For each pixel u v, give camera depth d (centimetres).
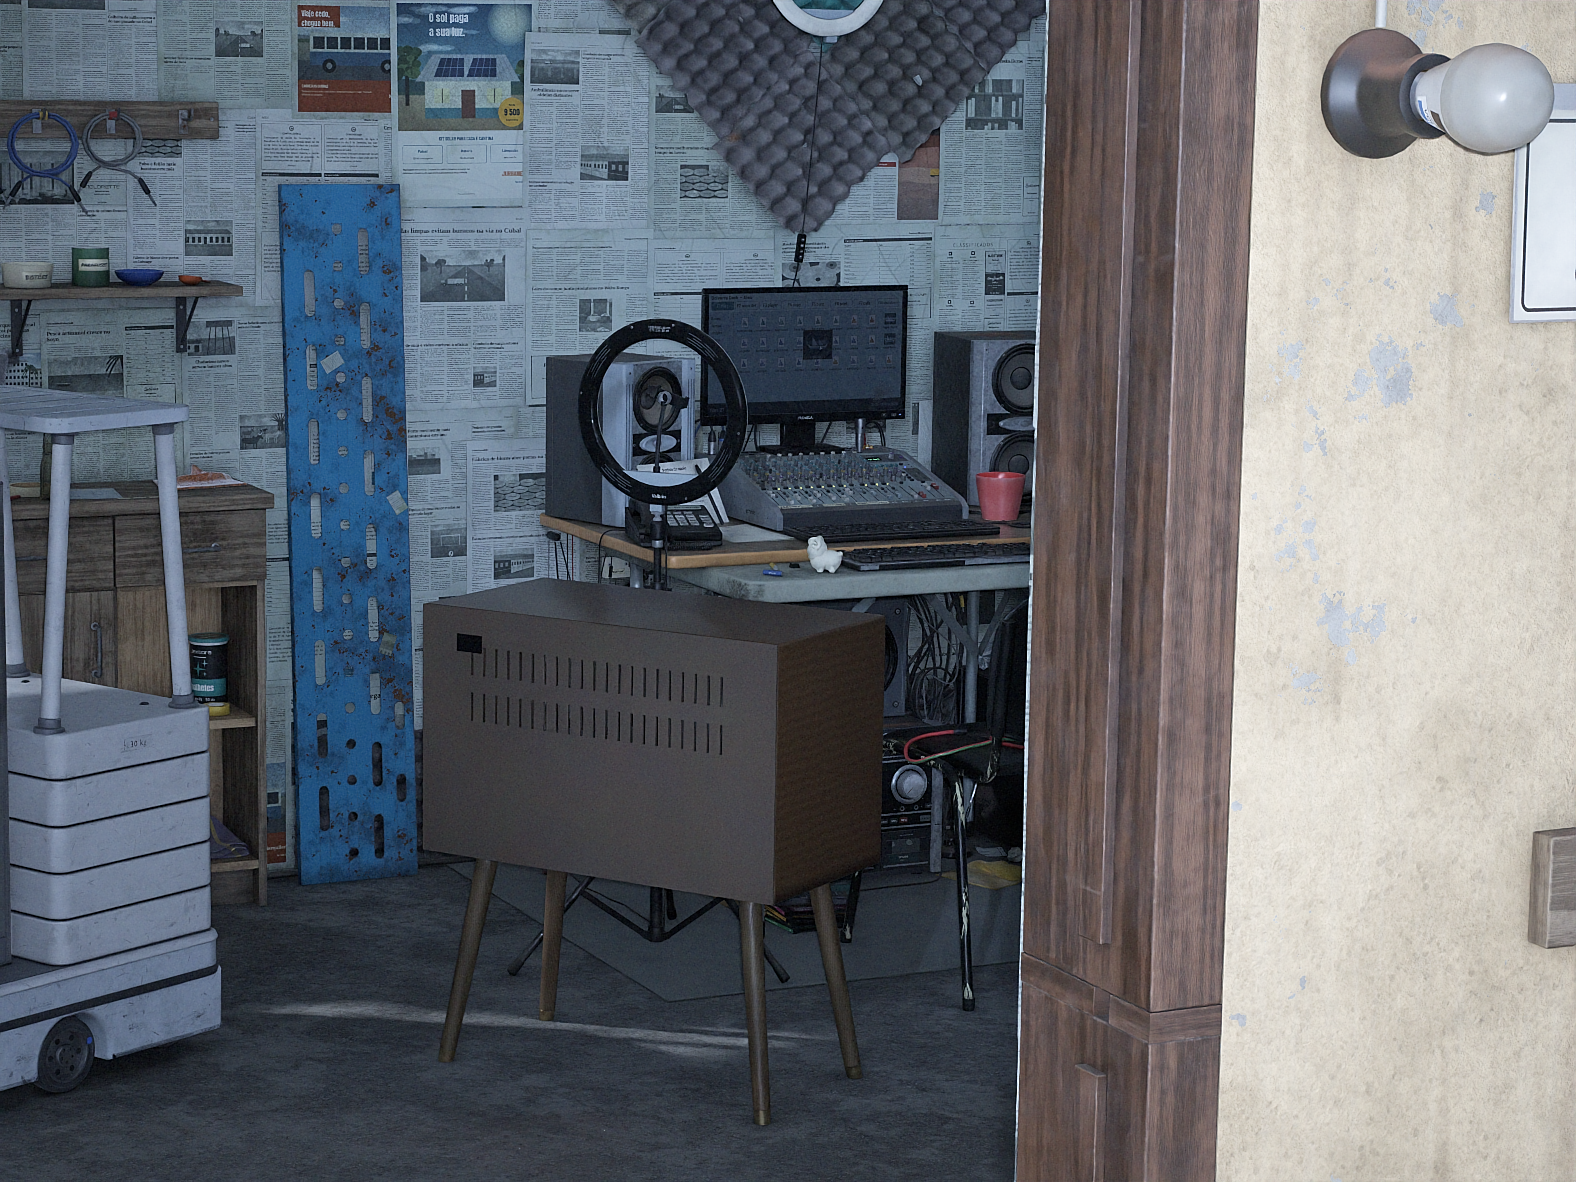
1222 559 201.2
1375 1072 211.6
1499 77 188.0
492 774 598.6
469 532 756.6
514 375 755.9
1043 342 210.5
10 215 703.0
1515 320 207.0
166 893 604.9
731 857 575.8
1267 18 197.1
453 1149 566.2
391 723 744.1
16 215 703.5
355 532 737.4
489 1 740.7
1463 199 204.9
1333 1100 210.5
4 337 706.1
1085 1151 209.6
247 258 725.9
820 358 770.8
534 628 590.2
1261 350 200.3
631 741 595.4
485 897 609.7
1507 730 212.1
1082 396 206.7
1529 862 214.4
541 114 749.6
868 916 718.9
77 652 694.4
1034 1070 216.3
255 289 727.6
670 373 740.1
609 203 759.6
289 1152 563.5
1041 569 212.1
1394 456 205.5
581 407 672.5
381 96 733.4
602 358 669.1
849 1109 590.7
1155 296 198.9
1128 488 202.6
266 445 733.6
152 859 601.4
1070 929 211.4
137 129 707.9
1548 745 213.7
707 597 612.5
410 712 745.8
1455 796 211.1
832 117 777.8
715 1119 584.0
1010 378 779.1
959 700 801.0
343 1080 602.4
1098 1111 208.4
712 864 577.9
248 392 730.2
